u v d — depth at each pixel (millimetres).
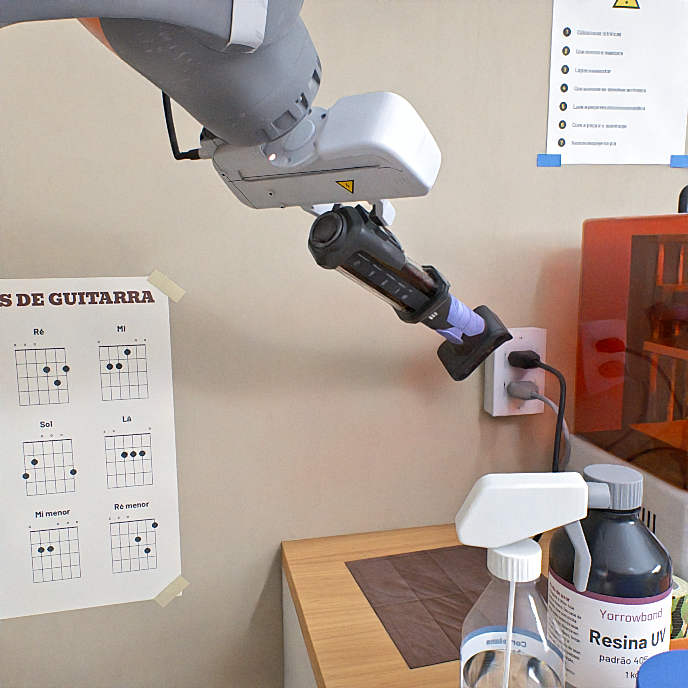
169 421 856
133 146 800
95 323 819
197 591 899
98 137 790
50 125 778
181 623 901
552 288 946
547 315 951
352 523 934
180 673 911
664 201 964
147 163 806
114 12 340
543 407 934
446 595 770
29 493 832
